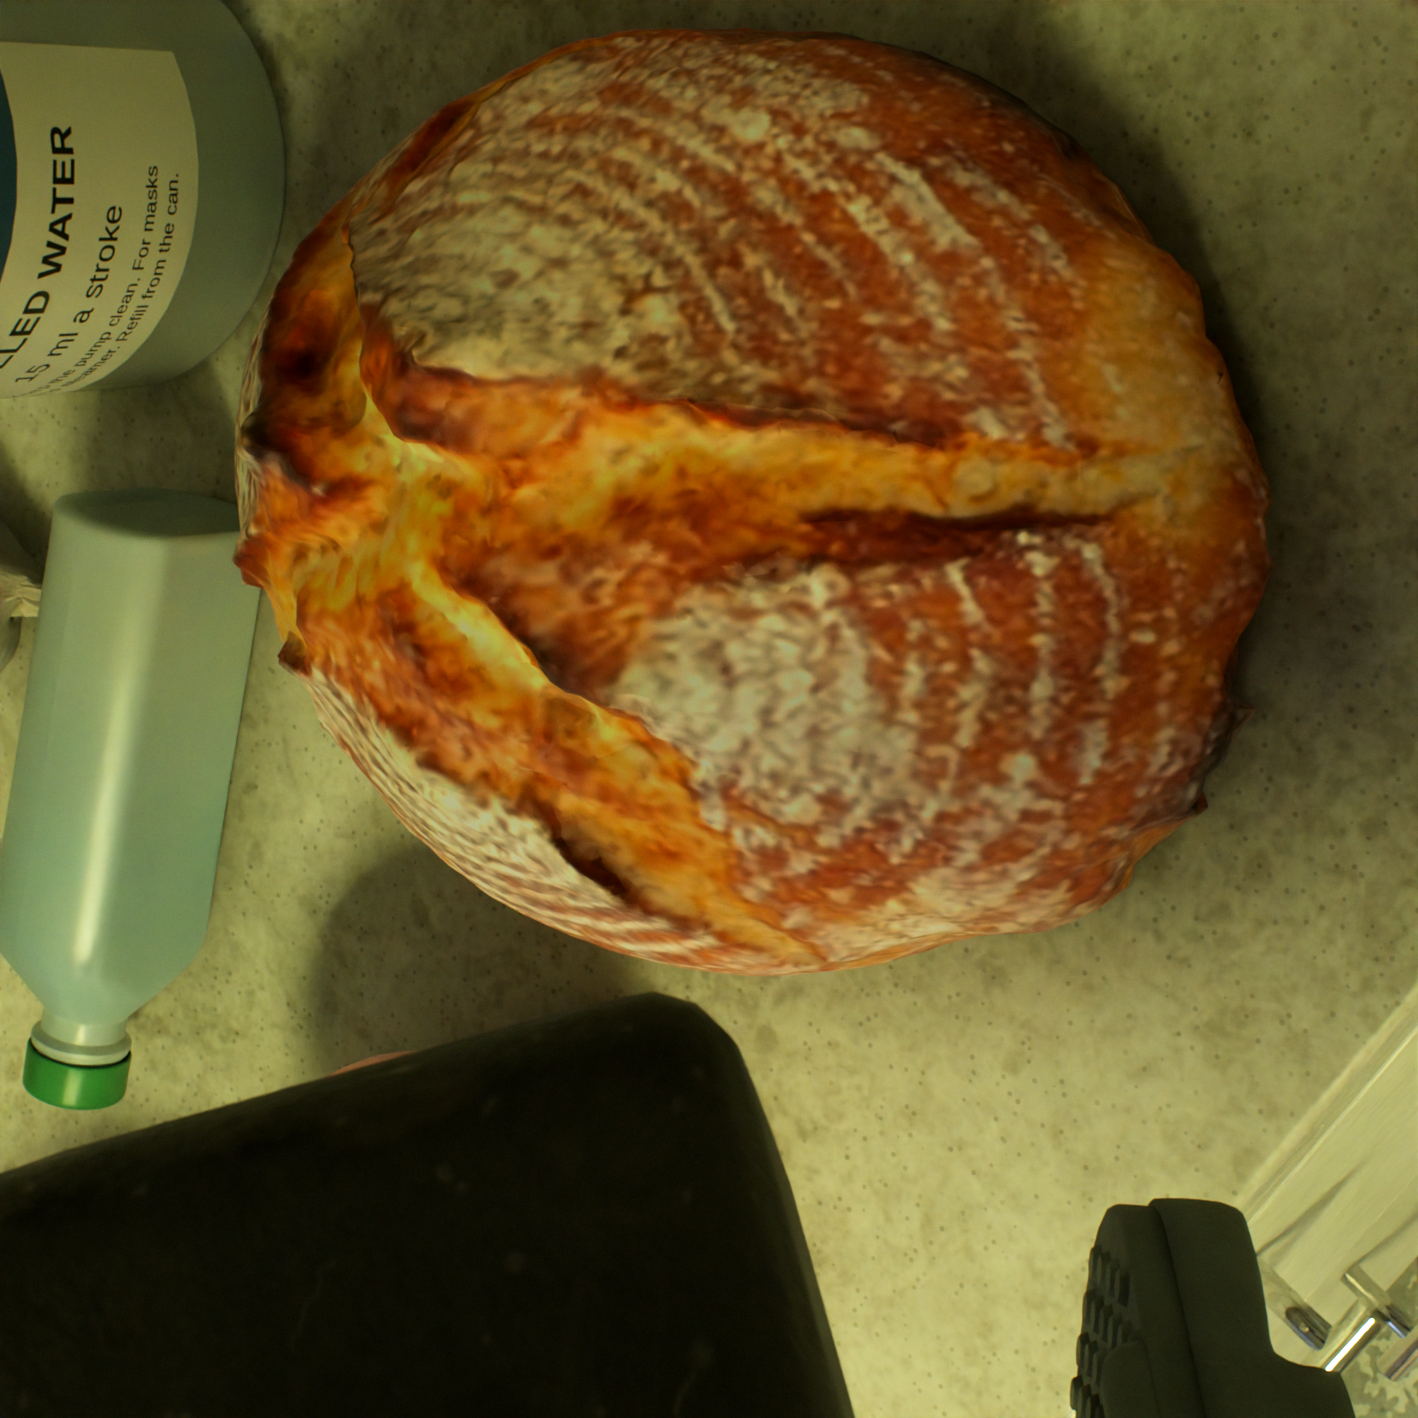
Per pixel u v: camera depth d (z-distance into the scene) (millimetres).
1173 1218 248
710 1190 90
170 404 840
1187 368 653
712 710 643
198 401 835
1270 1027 699
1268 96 671
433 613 668
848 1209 762
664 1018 92
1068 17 692
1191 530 647
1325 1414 226
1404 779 675
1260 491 659
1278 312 676
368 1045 833
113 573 784
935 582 629
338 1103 92
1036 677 640
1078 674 641
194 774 819
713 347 632
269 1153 91
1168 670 648
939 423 631
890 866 663
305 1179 91
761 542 631
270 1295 90
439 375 647
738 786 652
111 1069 838
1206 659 652
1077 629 639
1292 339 675
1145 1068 716
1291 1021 696
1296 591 682
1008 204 644
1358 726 679
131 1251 90
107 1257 90
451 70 779
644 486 638
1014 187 647
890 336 632
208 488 837
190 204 772
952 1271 749
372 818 823
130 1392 89
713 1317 89
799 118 649
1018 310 638
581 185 656
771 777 650
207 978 860
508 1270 89
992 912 679
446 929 815
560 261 649
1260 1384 228
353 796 825
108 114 747
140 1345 90
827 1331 100
